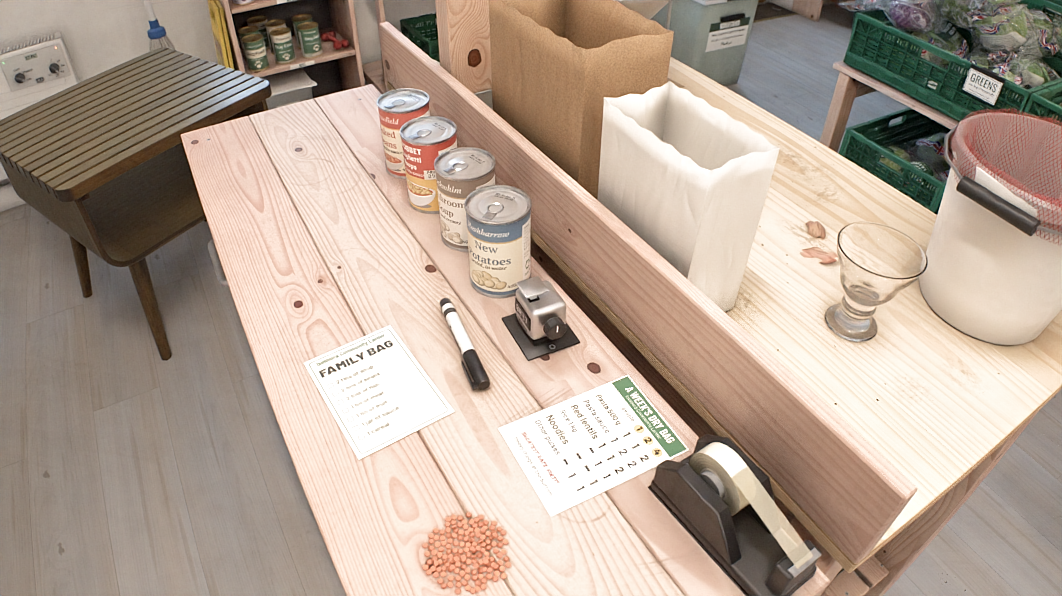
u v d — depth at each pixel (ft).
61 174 4.515
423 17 8.811
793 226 2.996
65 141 4.857
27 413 5.291
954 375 2.334
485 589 1.755
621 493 1.983
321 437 2.111
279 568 4.417
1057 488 4.880
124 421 5.285
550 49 2.493
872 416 2.198
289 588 4.313
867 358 2.397
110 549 4.432
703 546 1.844
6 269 6.718
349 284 2.659
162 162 6.167
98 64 7.302
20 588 4.142
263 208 3.044
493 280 2.557
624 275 2.392
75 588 4.189
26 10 6.526
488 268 2.523
